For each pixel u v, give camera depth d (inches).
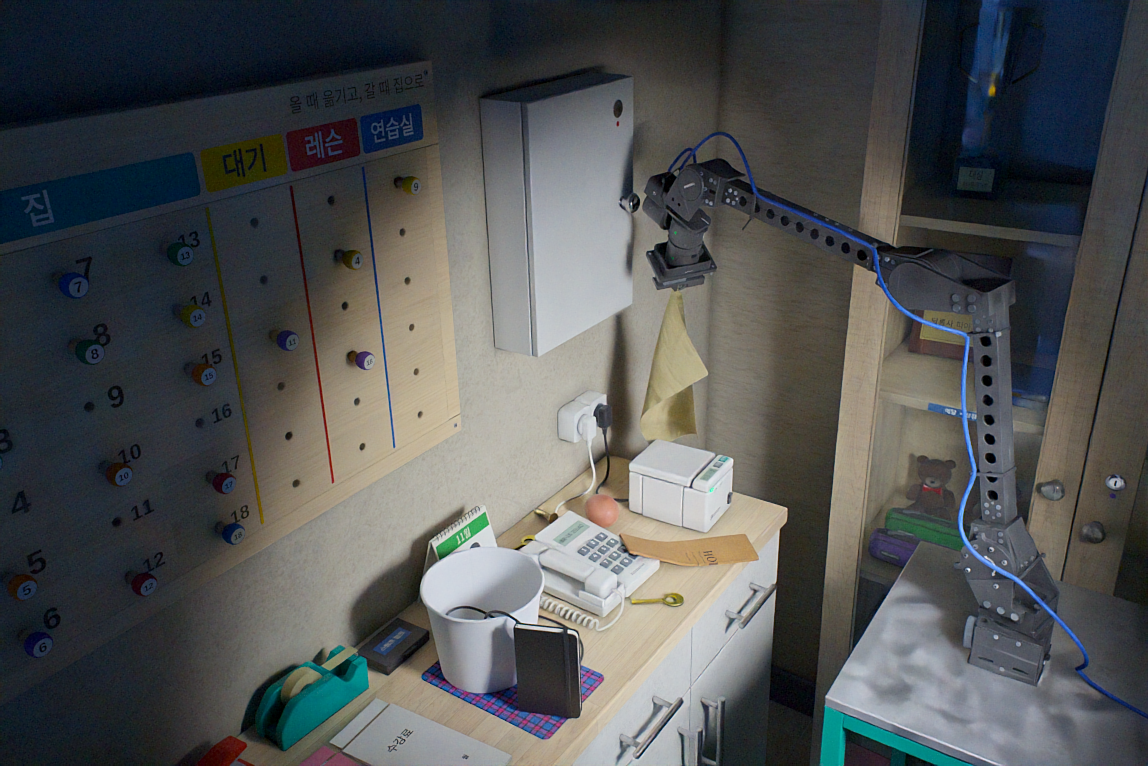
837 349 88.02
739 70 84.28
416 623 63.88
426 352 59.75
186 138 44.01
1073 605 61.99
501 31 61.23
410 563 64.93
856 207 82.72
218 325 47.33
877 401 71.88
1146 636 59.37
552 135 61.51
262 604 55.19
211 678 53.43
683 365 71.97
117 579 45.95
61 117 40.16
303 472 53.72
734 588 70.90
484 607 62.30
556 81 66.02
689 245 66.01
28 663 43.41
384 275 55.50
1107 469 64.65
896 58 63.07
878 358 70.52
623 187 69.54
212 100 44.66
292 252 49.95
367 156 52.68
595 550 68.13
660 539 71.68
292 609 57.14
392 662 59.62
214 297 46.83
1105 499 65.38
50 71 40.14
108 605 45.88
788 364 91.22
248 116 46.31
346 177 51.80
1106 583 67.27
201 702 53.25
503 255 63.93
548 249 63.70
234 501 50.37
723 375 95.54
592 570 64.77
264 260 48.68
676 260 67.28
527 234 62.46
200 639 52.24
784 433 94.02
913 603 62.33
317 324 52.27
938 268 53.35
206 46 45.34
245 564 53.56
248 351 49.05
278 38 48.31
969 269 54.41
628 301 73.51
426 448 61.69
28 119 39.83
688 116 82.39
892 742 53.90
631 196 68.66
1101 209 59.70
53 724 46.48
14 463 40.94
